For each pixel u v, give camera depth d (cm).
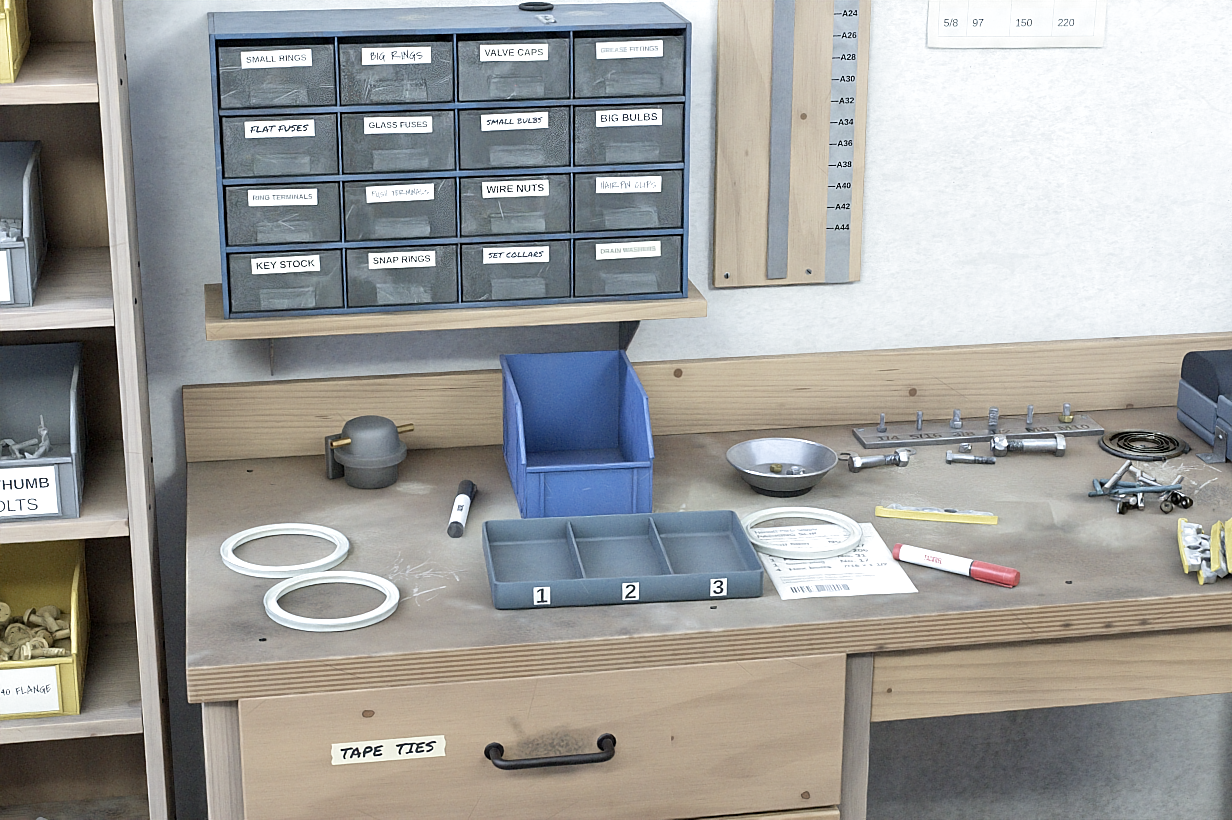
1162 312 276.4
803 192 261.3
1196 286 276.1
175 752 270.5
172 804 261.2
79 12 240.4
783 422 269.3
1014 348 271.9
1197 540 231.3
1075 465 257.8
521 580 224.1
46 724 237.7
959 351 270.7
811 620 215.8
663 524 235.0
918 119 262.6
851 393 269.8
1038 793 295.2
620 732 215.3
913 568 228.3
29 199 227.2
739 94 256.2
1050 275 272.0
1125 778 297.0
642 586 218.6
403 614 216.7
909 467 256.9
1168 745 296.6
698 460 258.8
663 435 267.1
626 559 229.4
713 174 260.1
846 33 256.2
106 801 268.7
